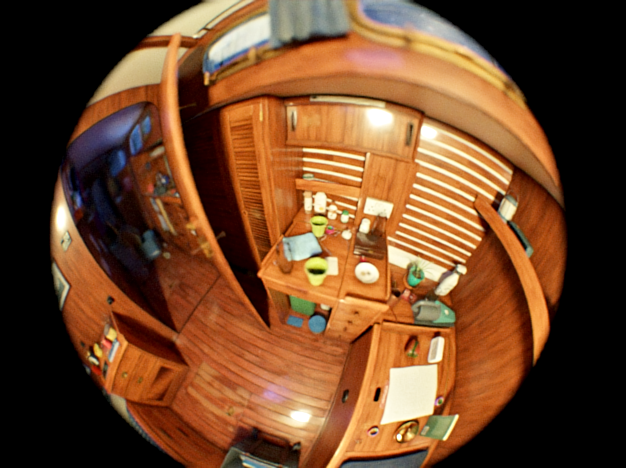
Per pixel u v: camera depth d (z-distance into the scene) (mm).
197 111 401
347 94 430
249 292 1416
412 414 281
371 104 434
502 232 287
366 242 754
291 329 1165
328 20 81
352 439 250
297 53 187
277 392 762
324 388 795
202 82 294
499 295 318
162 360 531
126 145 900
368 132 526
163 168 1529
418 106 336
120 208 1396
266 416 595
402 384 427
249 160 634
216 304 1284
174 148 274
